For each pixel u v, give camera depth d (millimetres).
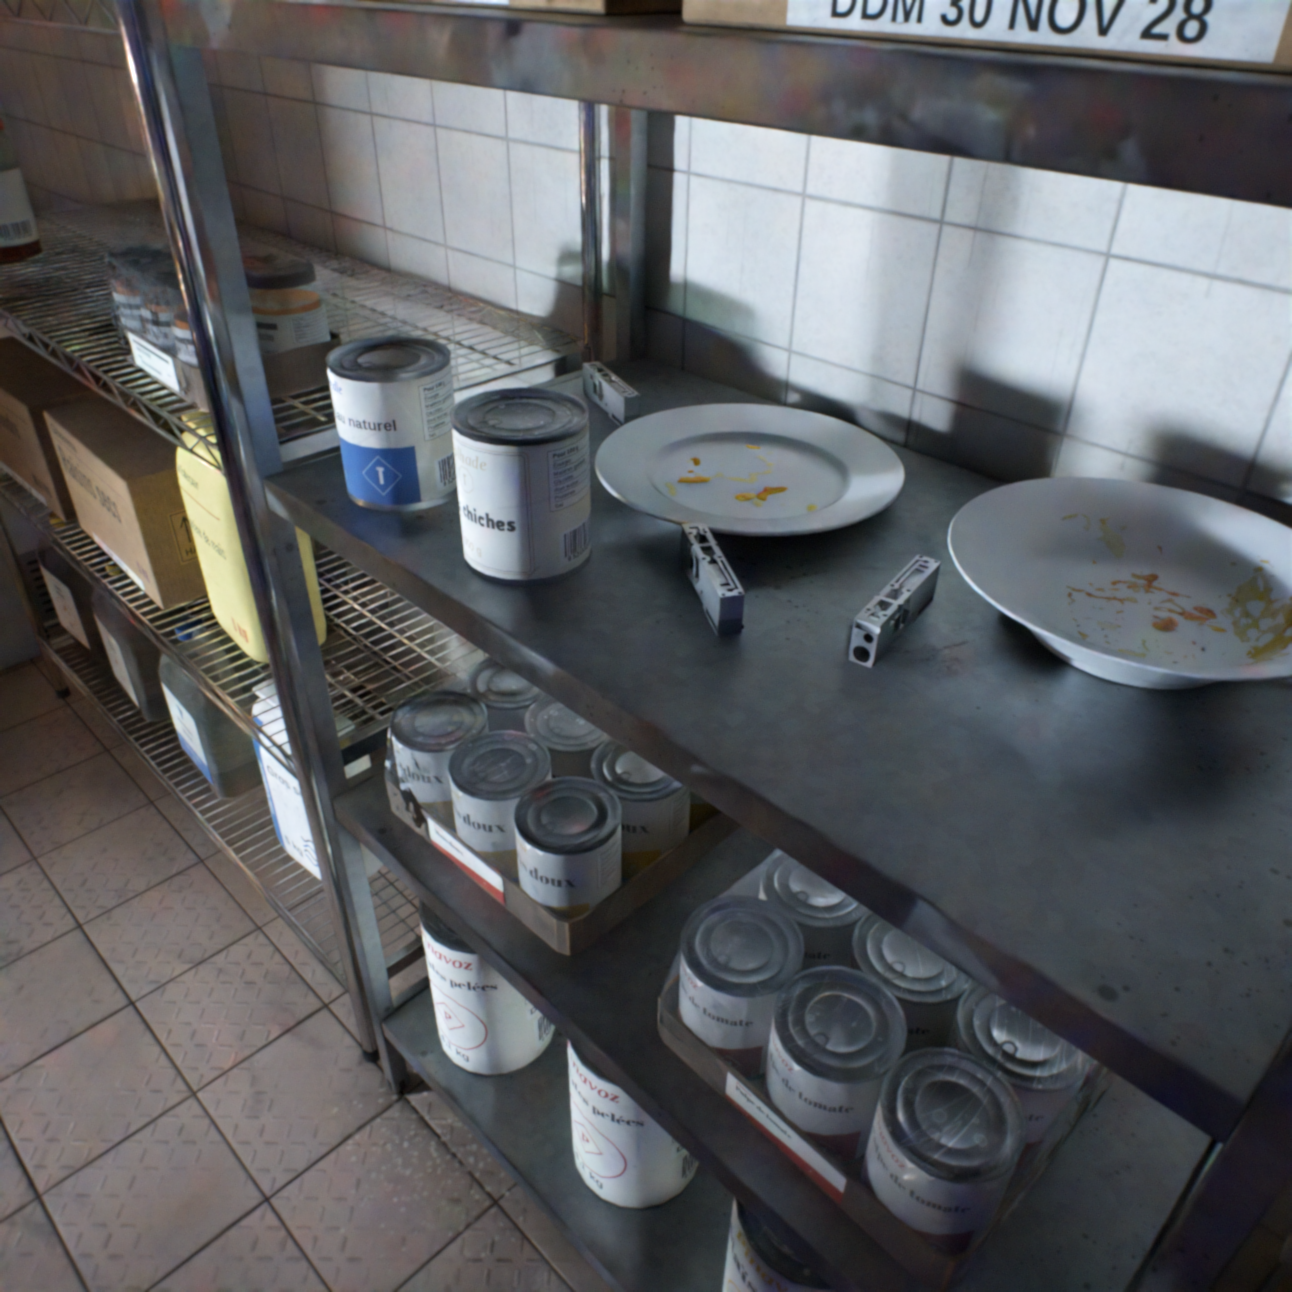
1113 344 829
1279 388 756
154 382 1673
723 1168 802
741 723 633
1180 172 309
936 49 355
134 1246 1275
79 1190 1332
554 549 755
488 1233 1298
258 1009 1567
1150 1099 849
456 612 752
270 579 1041
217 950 1657
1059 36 338
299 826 1504
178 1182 1344
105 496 1443
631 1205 1155
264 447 905
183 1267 1256
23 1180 1341
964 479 934
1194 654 682
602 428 1019
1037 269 849
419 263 1475
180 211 836
